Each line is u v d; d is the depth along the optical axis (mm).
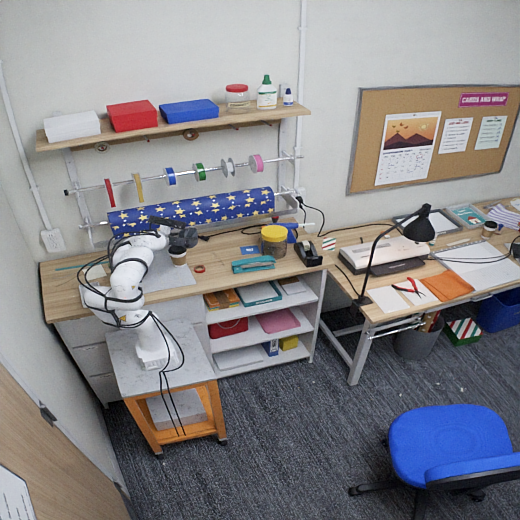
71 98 1552
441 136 2197
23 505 702
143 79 1589
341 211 2374
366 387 2471
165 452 2143
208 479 2024
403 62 1846
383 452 2135
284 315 2449
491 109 2163
